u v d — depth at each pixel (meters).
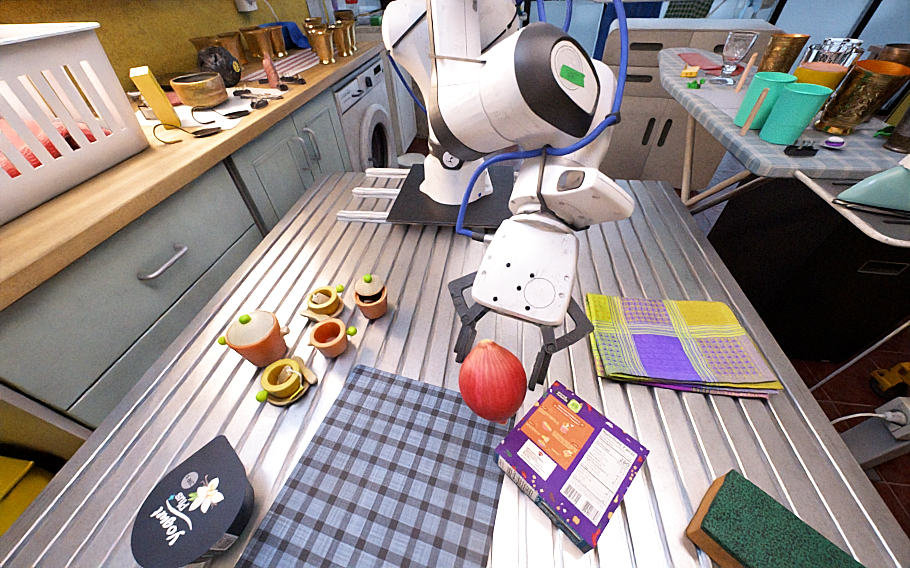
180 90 0.883
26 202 0.564
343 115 1.365
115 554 0.377
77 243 0.522
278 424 0.476
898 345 1.347
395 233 0.785
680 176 2.197
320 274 0.691
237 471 0.371
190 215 0.729
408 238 0.769
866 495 0.385
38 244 0.500
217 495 0.355
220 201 0.803
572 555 0.356
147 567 0.314
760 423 0.447
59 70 0.584
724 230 1.443
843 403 1.189
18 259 0.476
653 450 0.427
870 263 1.011
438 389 0.496
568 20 0.421
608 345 0.525
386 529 0.377
